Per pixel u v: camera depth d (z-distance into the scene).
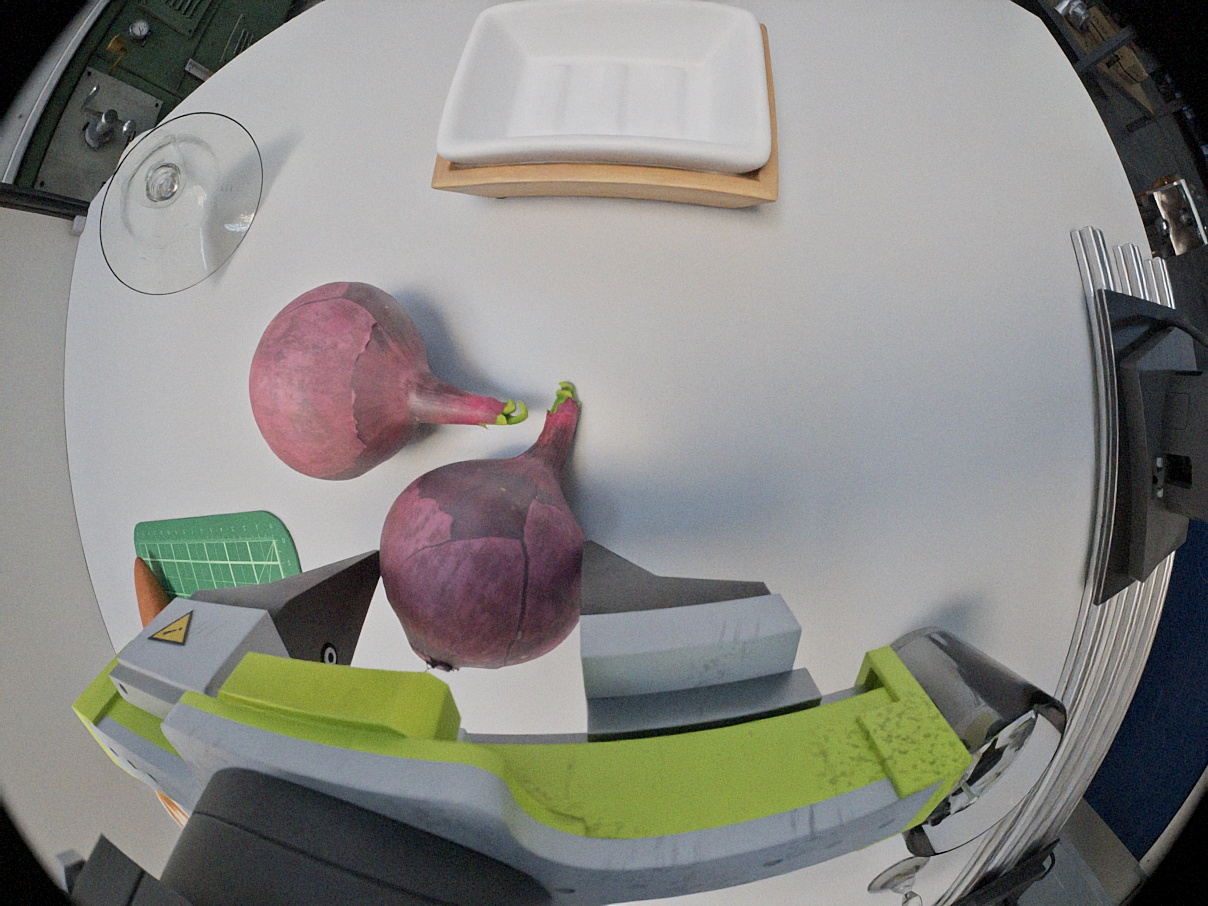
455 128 0.124
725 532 0.179
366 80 0.166
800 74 0.149
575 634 0.190
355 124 0.170
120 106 0.305
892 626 0.177
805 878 0.203
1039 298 0.148
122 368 0.205
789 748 0.056
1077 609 0.164
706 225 0.165
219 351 0.192
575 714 0.196
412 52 0.162
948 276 0.155
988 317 0.155
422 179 0.172
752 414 0.173
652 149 0.118
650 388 0.175
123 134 0.337
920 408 0.165
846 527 0.174
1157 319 0.109
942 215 0.151
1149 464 0.111
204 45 0.466
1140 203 0.389
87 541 0.238
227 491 0.202
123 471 0.216
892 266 0.159
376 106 0.168
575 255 0.171
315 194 0.177
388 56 0.163
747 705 0.065
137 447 0.210
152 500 0.213
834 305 0.164
